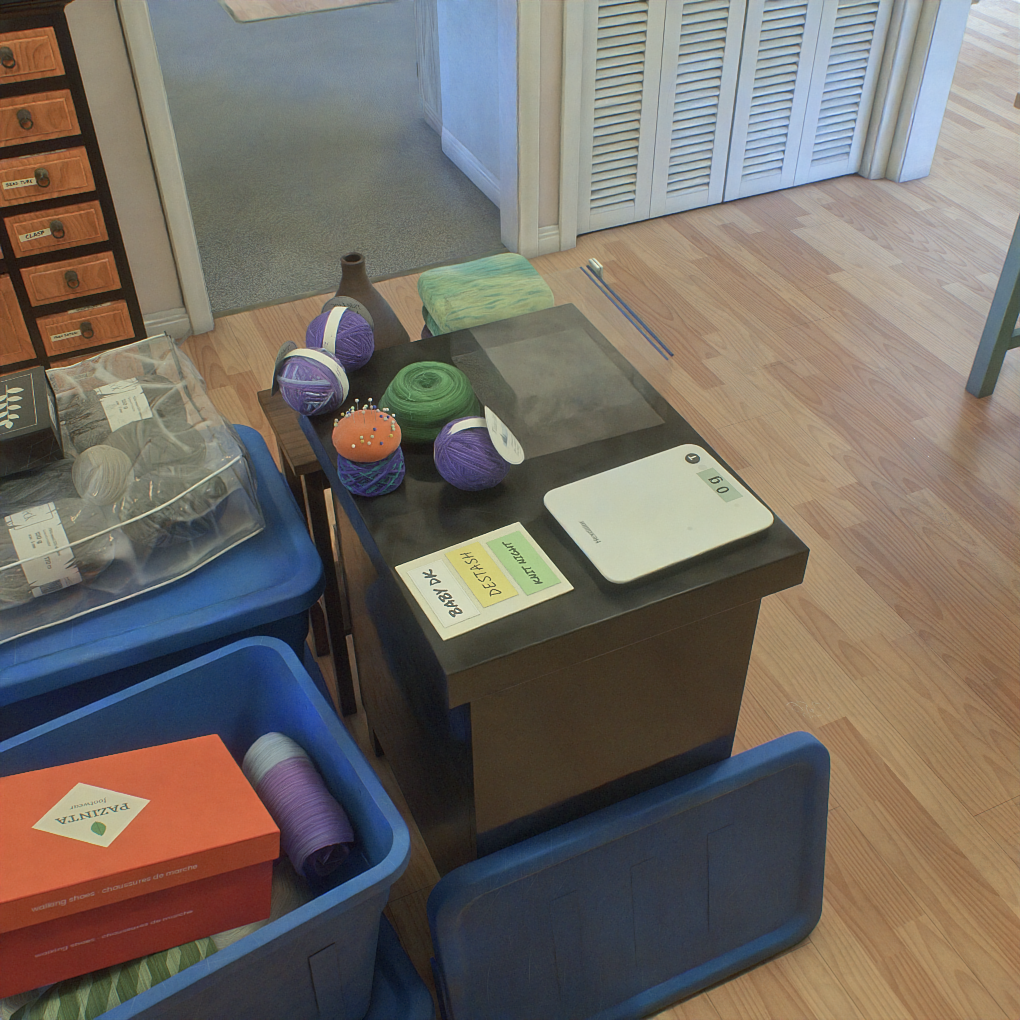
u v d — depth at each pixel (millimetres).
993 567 2378
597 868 1488
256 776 1336
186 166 3917
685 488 1314
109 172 2749
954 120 4180
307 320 3144
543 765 1352
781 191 3739
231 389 2892
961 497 2551
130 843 1124
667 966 1644
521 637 1163
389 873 1161
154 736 1387
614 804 1477
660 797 1480
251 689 1435
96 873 1078
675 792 1486
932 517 2500
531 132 3151
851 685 2138
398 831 1197
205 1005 1149
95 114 2656
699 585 1219
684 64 3303
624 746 1403
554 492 1310
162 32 4977
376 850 1272
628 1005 1638
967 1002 1676
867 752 2020
